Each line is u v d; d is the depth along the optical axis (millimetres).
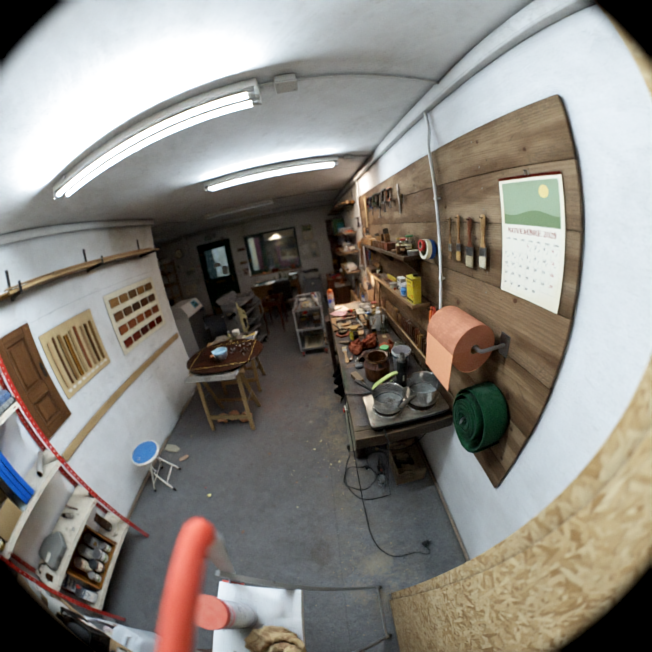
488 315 827
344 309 3081
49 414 785
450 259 1063
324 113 973
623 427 108
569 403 423
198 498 1501
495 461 754
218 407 2791
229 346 2686
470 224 808
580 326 396
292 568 956
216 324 5987
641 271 181
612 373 277
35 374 749
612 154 161
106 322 1672
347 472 1764
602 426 279
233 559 987
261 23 282
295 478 1755
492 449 791
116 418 1528
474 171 698
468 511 935
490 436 694
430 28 299
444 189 950
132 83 321
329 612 612
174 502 1411
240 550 1072
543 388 529
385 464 1771
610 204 227
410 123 1004
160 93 449
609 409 268
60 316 1099
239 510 1430
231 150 1247
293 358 3822
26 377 656
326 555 1053
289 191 3239
